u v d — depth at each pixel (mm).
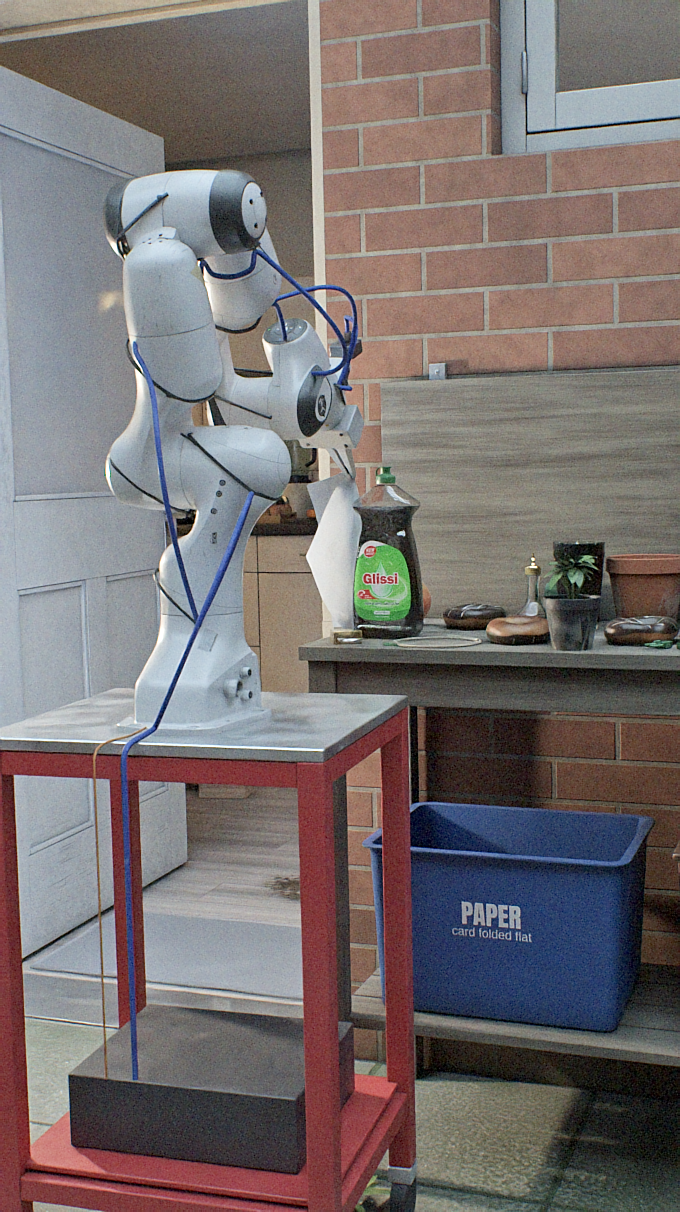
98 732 1838
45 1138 1955
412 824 2486
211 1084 1877
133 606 3818
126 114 5294
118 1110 1904
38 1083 2657
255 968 3227
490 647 2141
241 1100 1850
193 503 1894
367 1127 1966
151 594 3912
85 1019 2957
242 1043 2008
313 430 2150
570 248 2449
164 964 3270
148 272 1768
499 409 2488
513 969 2219
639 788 2498
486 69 2469
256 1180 1826
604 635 2158
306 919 1720
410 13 2505
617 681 2061
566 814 2451
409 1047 2101
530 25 2501
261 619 5564
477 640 2212
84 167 3567
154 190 1817
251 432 1866
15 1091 1864
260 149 5924
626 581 2299
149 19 2863
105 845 3670
